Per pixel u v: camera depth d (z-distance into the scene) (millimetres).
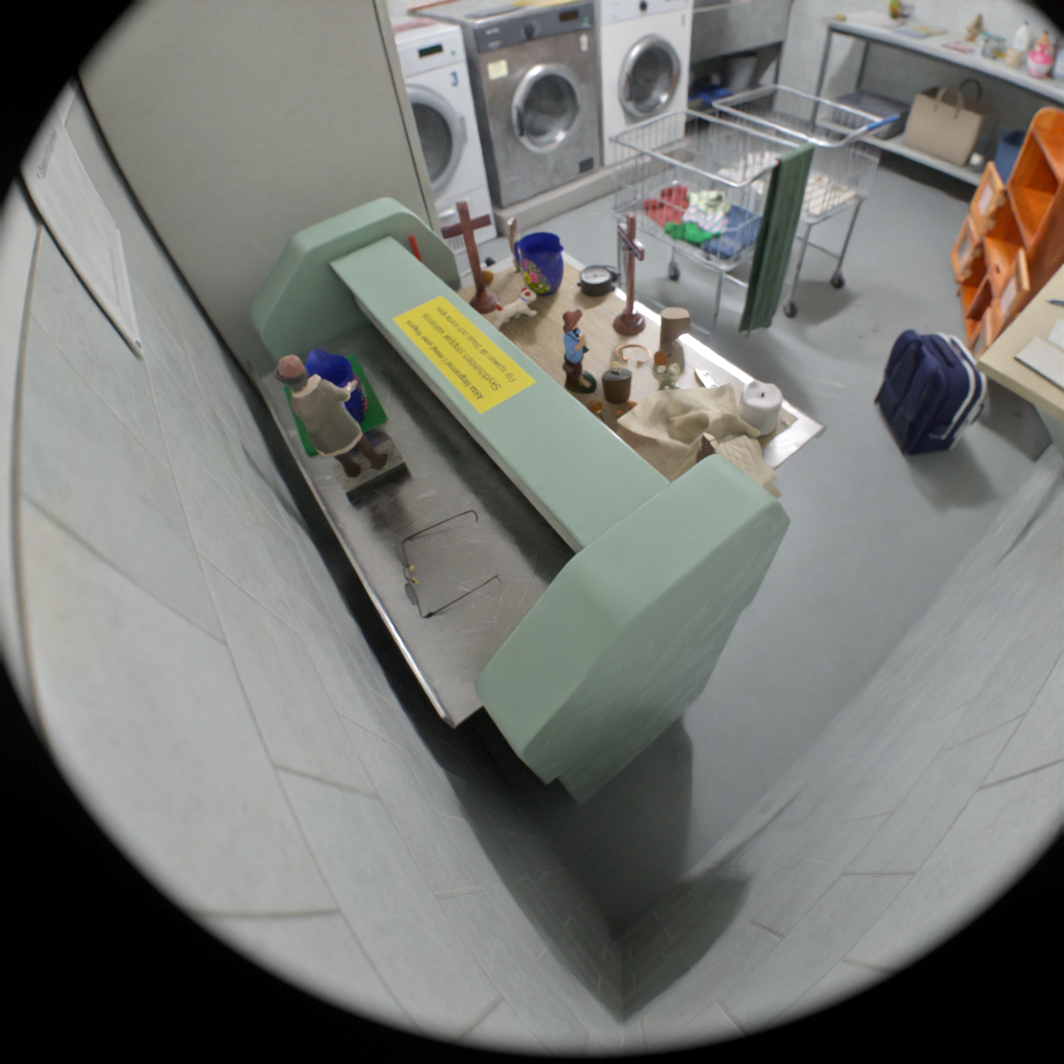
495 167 2919
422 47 2260
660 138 3515
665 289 2749
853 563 1734
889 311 2556
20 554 148
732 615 904
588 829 1302
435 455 963
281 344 1119
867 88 3662
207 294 1141
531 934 459
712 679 1531
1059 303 1108
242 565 400
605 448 726
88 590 181
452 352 870
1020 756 313
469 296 1265
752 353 2406
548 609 580
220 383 840
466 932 317
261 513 582
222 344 1210
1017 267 1808
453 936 292
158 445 365
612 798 1347
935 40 2800
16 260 260
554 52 2689
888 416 2065
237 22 875
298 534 736
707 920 656
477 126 2838
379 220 1100
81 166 523
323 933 175
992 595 838
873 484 1926
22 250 276
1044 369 973
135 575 226
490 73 2553
